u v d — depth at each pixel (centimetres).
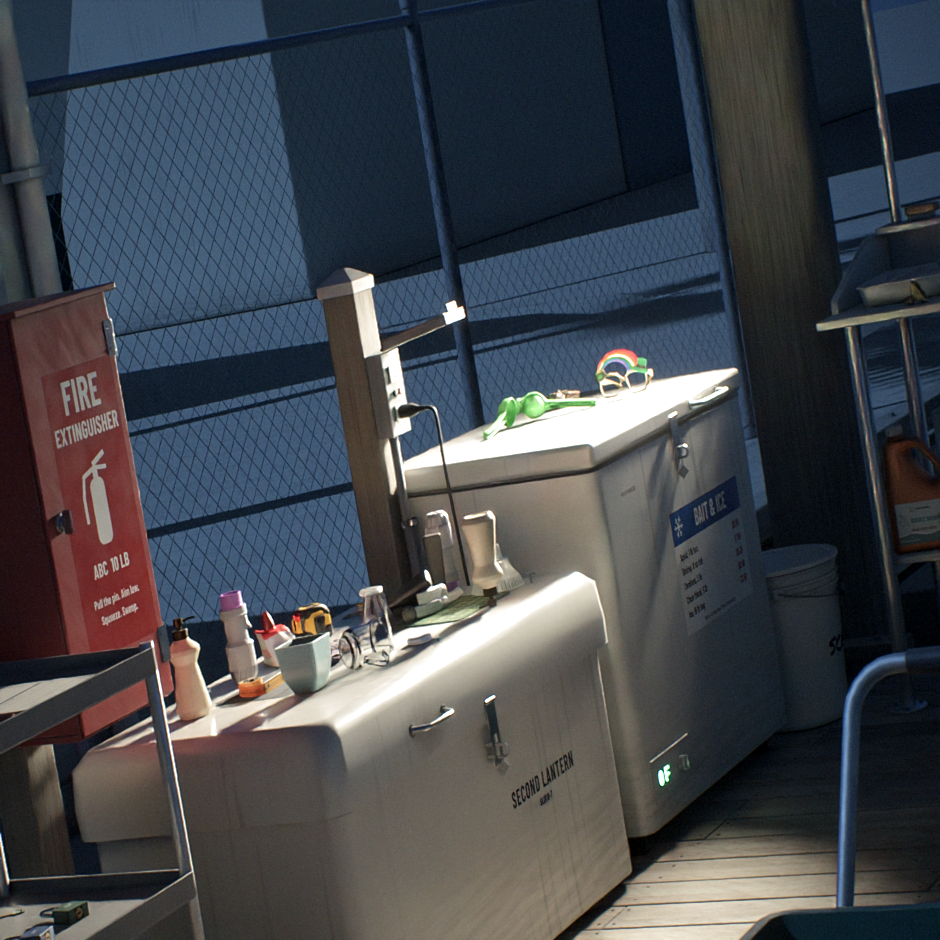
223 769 530.2
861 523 783.3
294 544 1245.0
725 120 775.9
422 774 548.3
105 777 545.1
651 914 600.7
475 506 646.1
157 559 1296.4
